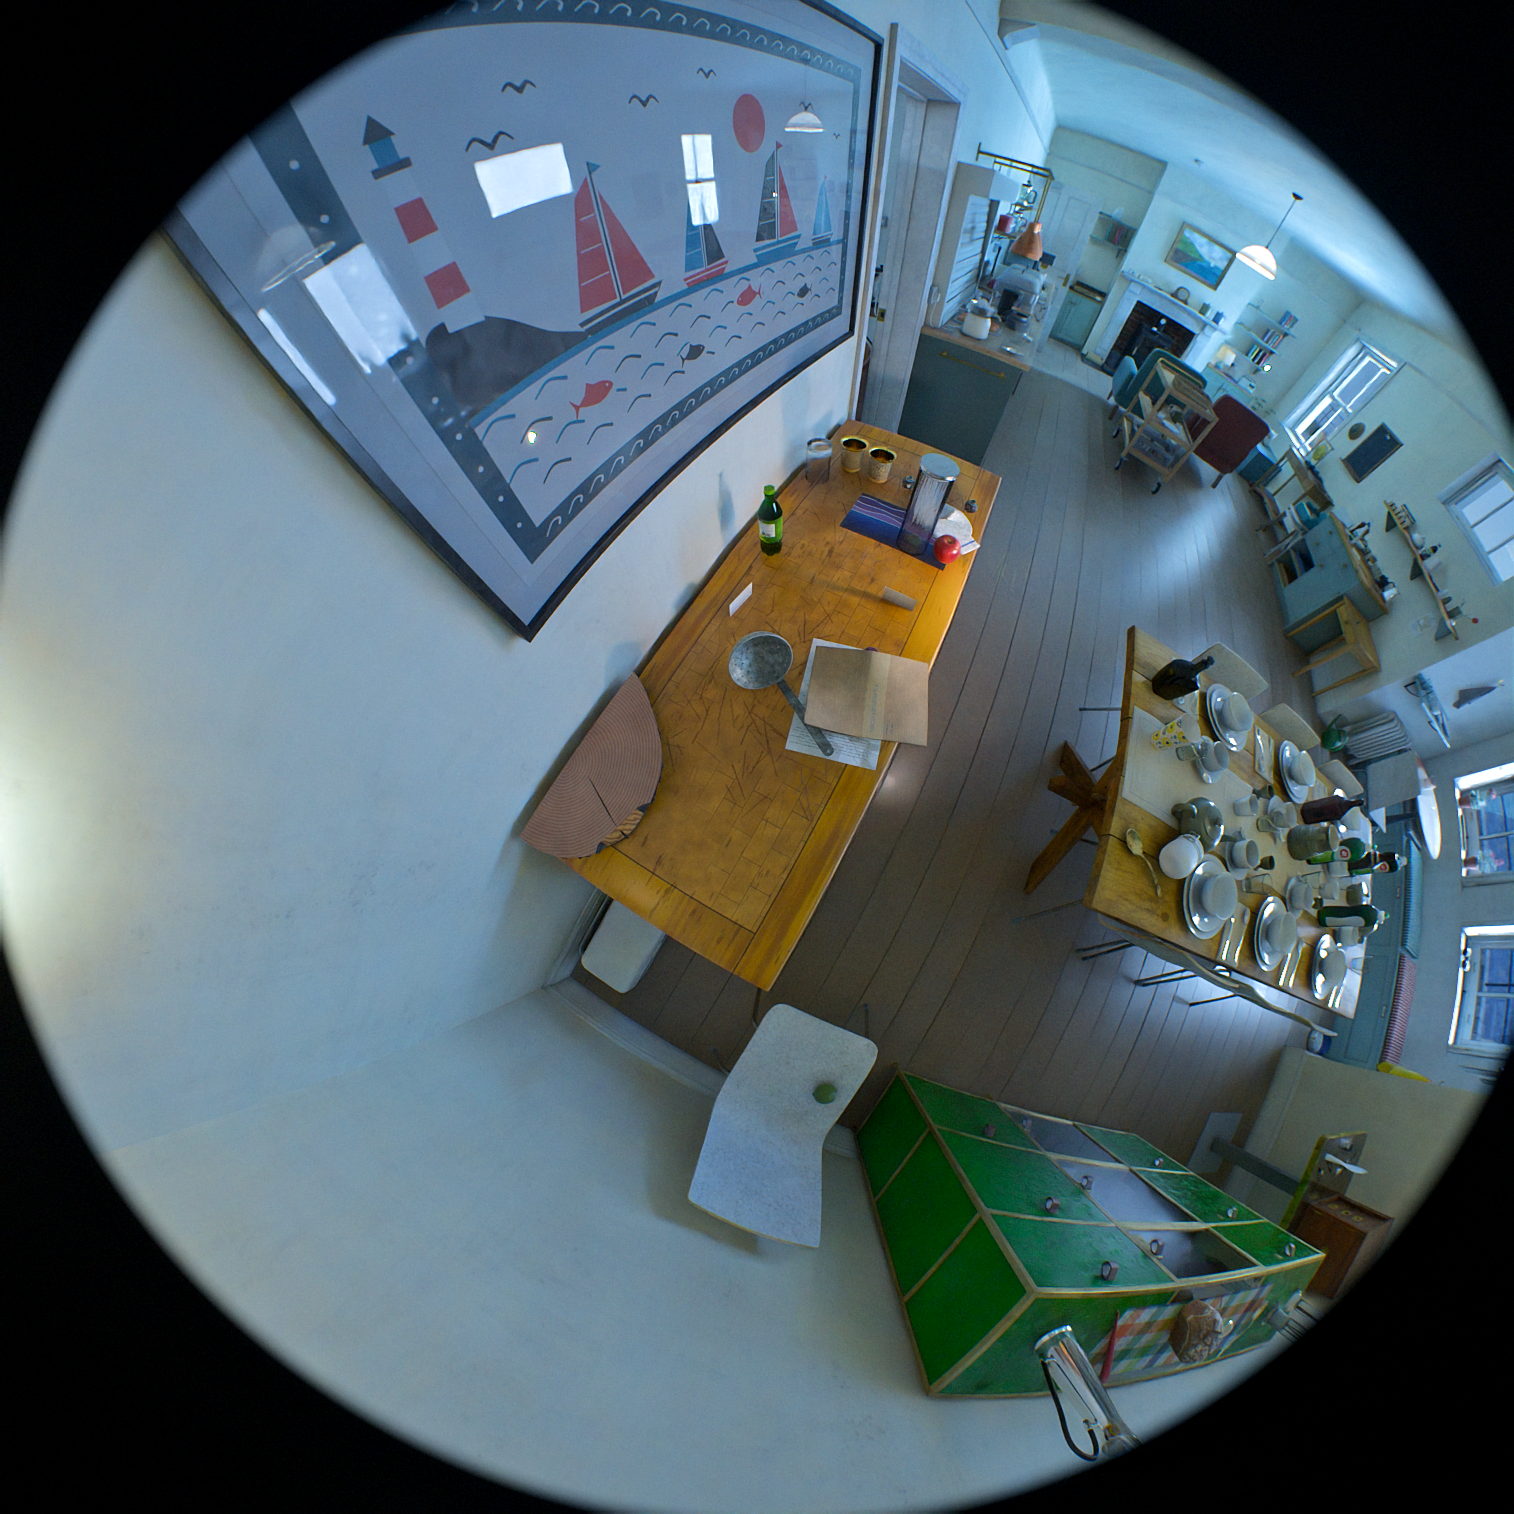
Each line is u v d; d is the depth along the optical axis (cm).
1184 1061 115.3
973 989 139.5
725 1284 41.4
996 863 155.5
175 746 15.6
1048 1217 47.1
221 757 20.7
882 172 48.7
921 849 158.6
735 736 93.0
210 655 17.5
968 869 155.3
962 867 155.6
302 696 28.9
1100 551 210.1
